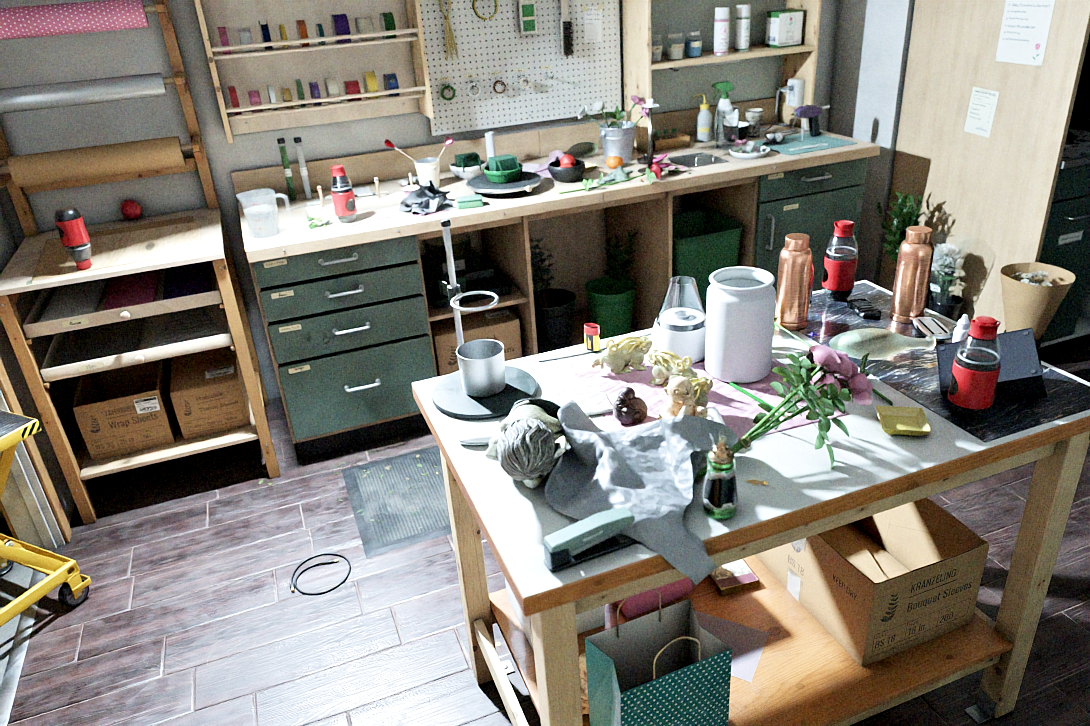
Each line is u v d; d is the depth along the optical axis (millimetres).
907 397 1626
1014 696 1947
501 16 3318
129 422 2898
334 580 2551
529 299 3206
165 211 3185
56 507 2748
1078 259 3330
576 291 3990
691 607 1662
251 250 2685
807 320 1977
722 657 1541
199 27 2977
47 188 2968
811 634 1911
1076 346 3636
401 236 2852
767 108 3961
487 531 1334
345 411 3105
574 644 1314
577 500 1351
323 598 2481
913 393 1637
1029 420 1523
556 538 1224
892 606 1763
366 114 3297
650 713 1520
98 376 3172
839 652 1858
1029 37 3045
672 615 1664
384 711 2092
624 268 3587
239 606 2472
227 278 2724
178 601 2508
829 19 3918
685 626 1695
